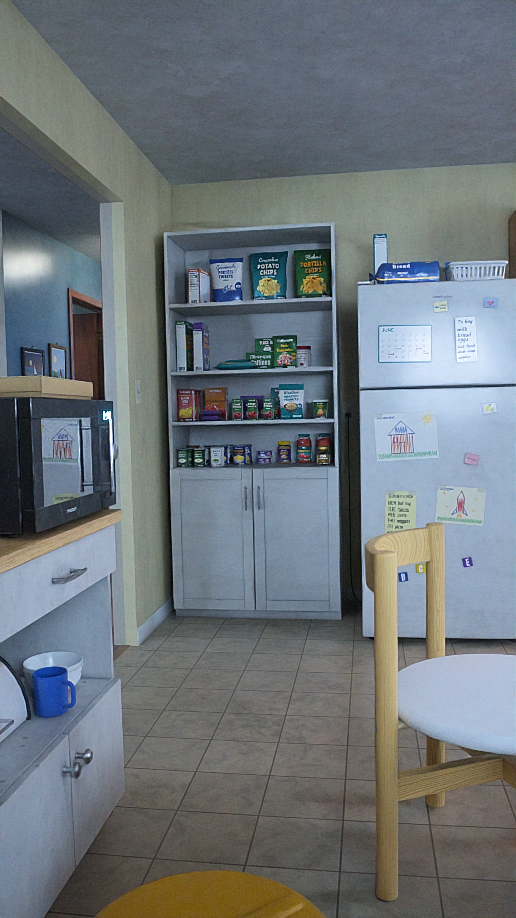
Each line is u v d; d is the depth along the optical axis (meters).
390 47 2.686
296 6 2.397
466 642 3.463
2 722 1.567
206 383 4.301
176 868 1.764
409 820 1.952
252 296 4.230
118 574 3.532
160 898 1.050
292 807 2.036
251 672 3.134
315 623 3.850
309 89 3.034
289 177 4.169
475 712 1.557
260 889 1.066
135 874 1.743
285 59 2.767
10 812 1.349
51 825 1.522
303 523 3.865
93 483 1.795
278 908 1.012
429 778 1.642
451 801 2.042
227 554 3.937
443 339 3.324
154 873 1.746
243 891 1.062
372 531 3.424
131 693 2.921
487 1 2.378
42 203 4.557
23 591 1.423
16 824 1.370
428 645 1.989
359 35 2.595
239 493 3.907
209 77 2.903
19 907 1.371
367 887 1.673
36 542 1.458
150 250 3.849
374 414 3.391
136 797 2.108
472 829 1.898
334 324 3.792
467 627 3.383
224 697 2.860
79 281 5.932
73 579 1.575
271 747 2.415
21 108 2.391
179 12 2.417
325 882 1.697
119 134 3.370
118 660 3.326
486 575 3.357
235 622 3.904
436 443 3.355
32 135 2.580
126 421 3.481
